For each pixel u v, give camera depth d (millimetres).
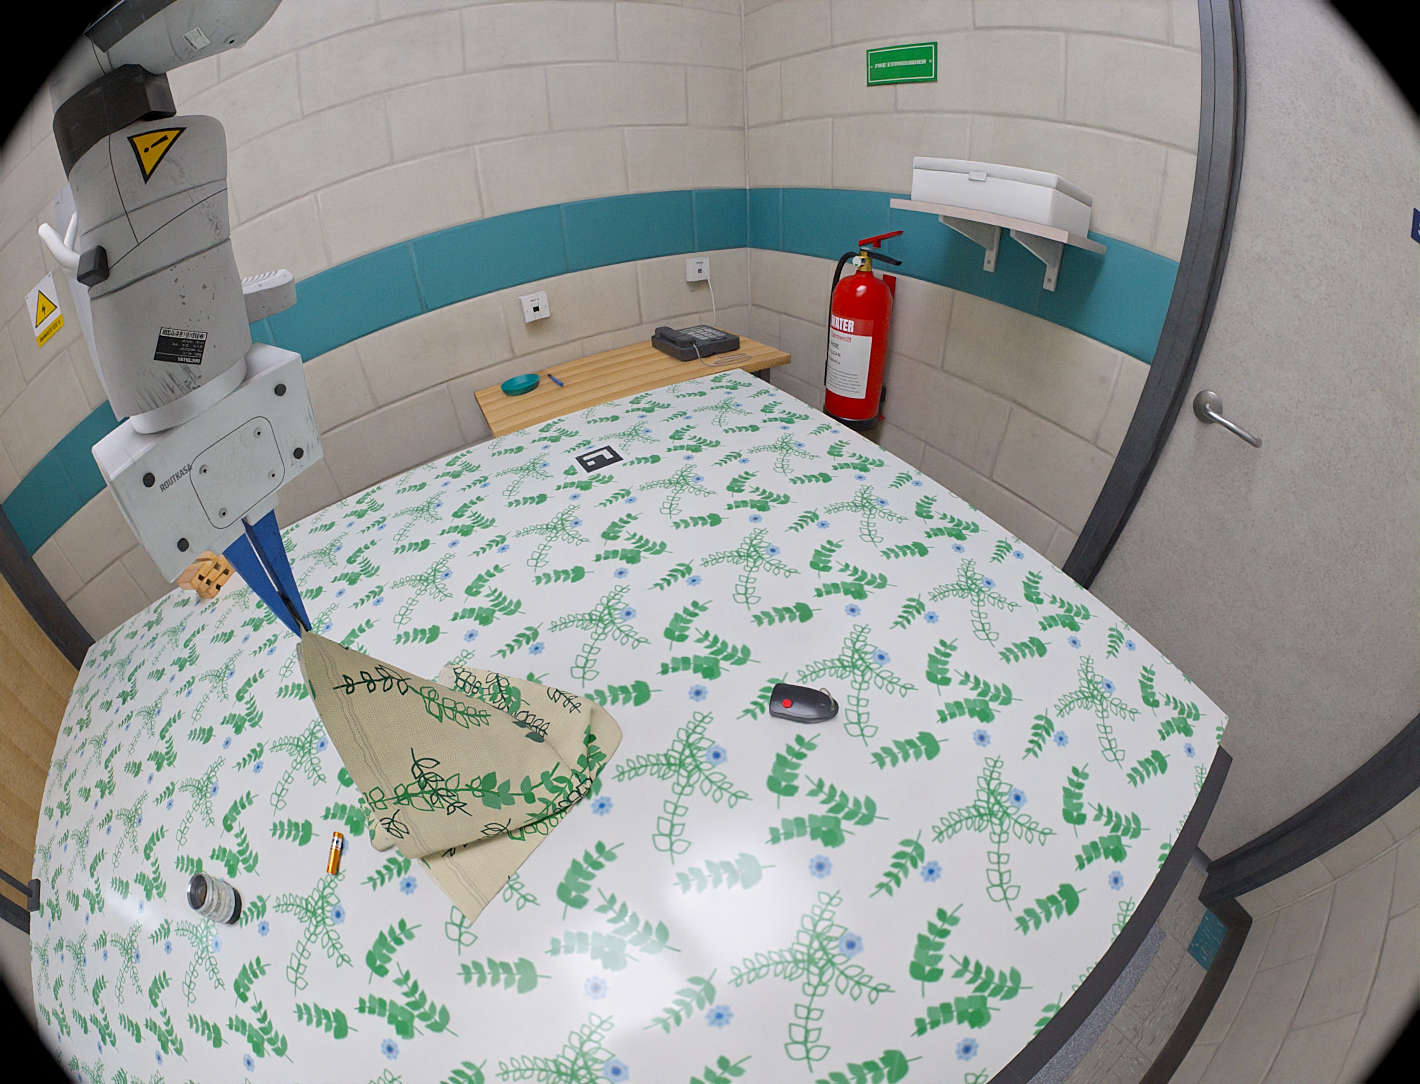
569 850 340
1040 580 543
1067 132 473
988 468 1009
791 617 522
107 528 592
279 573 203
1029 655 460
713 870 329
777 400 944
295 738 395
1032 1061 176
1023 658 458
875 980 254
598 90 822
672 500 692
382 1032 196
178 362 91
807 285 1237
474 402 1189
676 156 1049
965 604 522
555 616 534
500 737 352
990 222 546
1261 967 327
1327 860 314
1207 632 703
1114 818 311
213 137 56
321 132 532
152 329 74
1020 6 348
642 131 956
